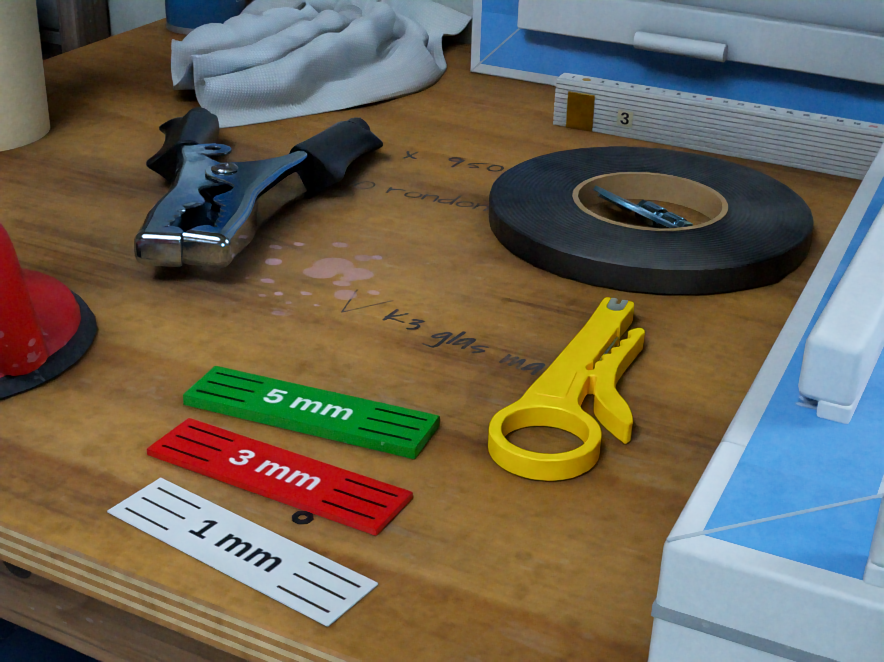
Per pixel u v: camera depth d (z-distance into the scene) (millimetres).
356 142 740
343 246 653
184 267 627
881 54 777
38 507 450
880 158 583
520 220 651
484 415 512
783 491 346
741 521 334
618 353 539
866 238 437
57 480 465
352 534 441
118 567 422
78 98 858
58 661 894
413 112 845
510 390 530
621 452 490
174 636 475
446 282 619
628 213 700
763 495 344
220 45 858
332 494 457
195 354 550
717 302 606
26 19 751
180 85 848
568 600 413
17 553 444
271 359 548
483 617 404
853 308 388
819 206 716
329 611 405
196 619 412
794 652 321
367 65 903
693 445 496
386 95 864
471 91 889
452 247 655
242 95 820
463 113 846
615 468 480
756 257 617
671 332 578
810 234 652
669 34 834
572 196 681
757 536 328
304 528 443
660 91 797
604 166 722
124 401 515
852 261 420
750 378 543
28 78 764
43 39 1206
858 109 811
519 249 642
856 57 785
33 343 508
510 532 444
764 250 625
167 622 420
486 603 410
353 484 462
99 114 830
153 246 596
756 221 657
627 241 630
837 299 393
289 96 839
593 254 616
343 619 402
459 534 442
